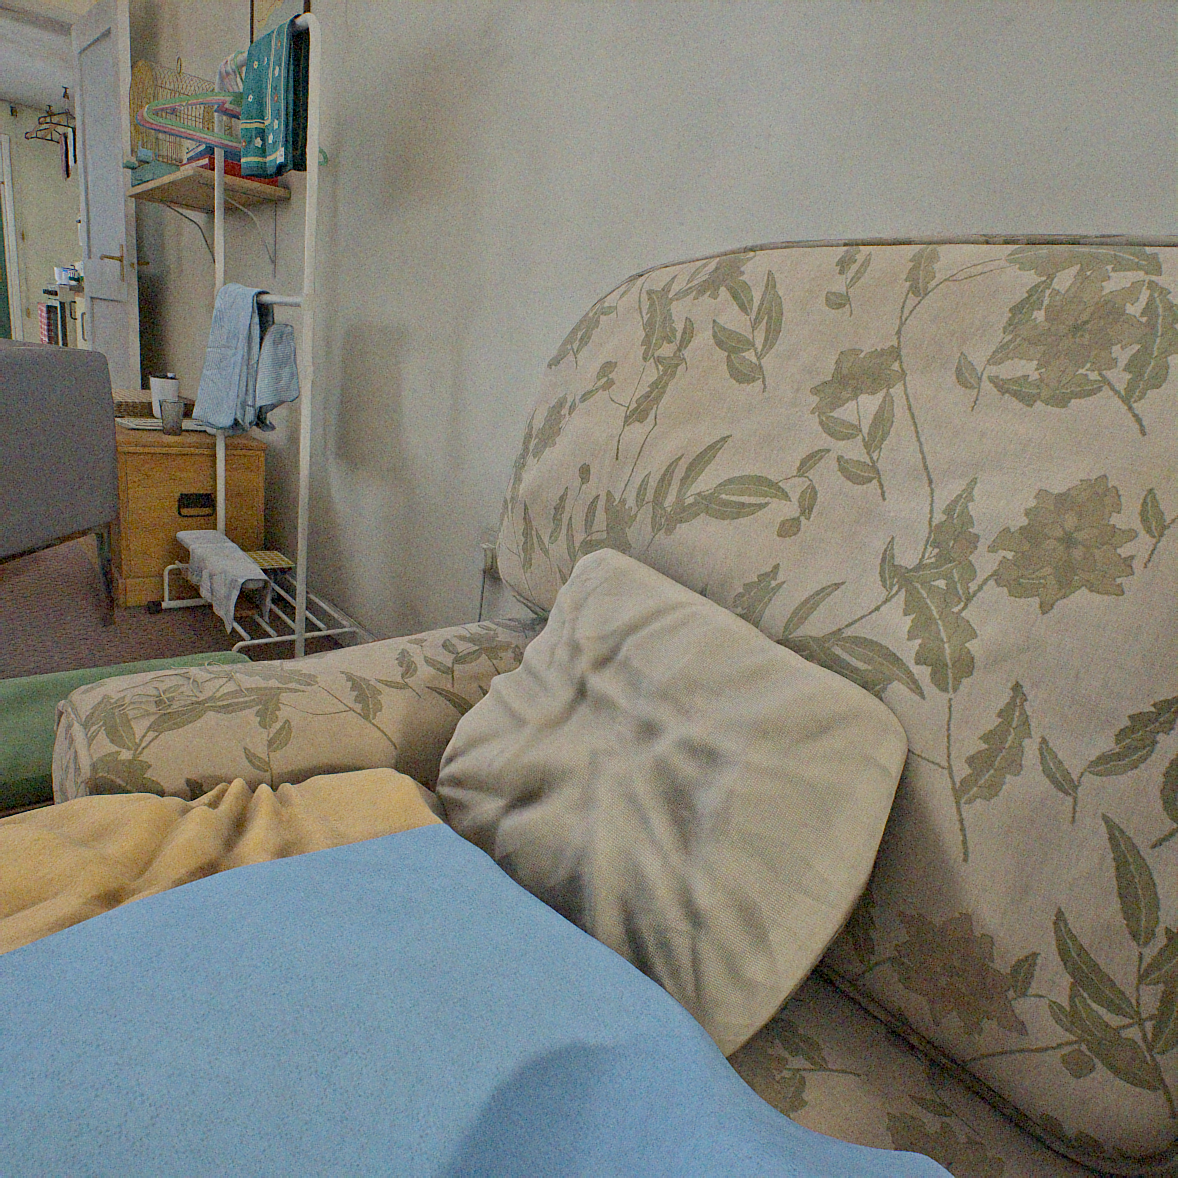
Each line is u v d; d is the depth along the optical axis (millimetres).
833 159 916
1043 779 378
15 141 6729
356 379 1962
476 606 1615
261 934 303
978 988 401
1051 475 401
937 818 395
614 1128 298
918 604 421
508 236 1420
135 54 3378
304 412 1660
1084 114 721
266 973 289
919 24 828
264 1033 273
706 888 386
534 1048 313
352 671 617
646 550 578
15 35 4879
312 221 1554
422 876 362
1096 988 367
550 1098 304
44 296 7177
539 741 466
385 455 1875
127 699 516
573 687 485
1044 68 742
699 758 406
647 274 697
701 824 398
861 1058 446
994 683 394
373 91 1764
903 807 410
